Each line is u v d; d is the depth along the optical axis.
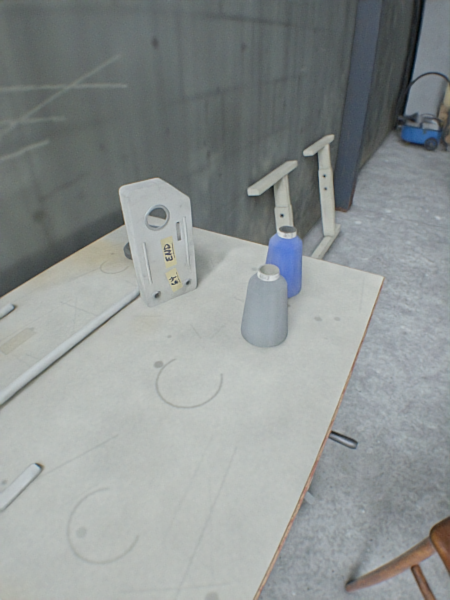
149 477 0.329
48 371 0.436
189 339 0.481
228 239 0.712
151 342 0.477
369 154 3.828
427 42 4.283
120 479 0.327
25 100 0.519
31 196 0.588
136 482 0.325
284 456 0.346
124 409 0.392
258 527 0.292
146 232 0.464
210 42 0.870
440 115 4.362
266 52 1.140
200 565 0.268
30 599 0.237
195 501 0.311
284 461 0.342
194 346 0.470
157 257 0.496
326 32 1.574
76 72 0.580
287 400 0.400
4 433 0.363
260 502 0.310
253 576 0.260
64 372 0.435
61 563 0.264
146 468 0.337
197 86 0.886
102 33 0.594
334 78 1.892
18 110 0.515
